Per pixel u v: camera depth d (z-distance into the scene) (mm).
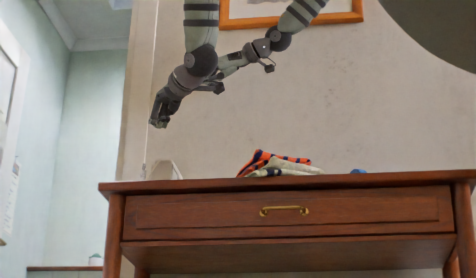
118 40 4696
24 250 3918
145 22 2237
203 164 2008
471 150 1913
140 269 1829
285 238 1559
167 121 1712
